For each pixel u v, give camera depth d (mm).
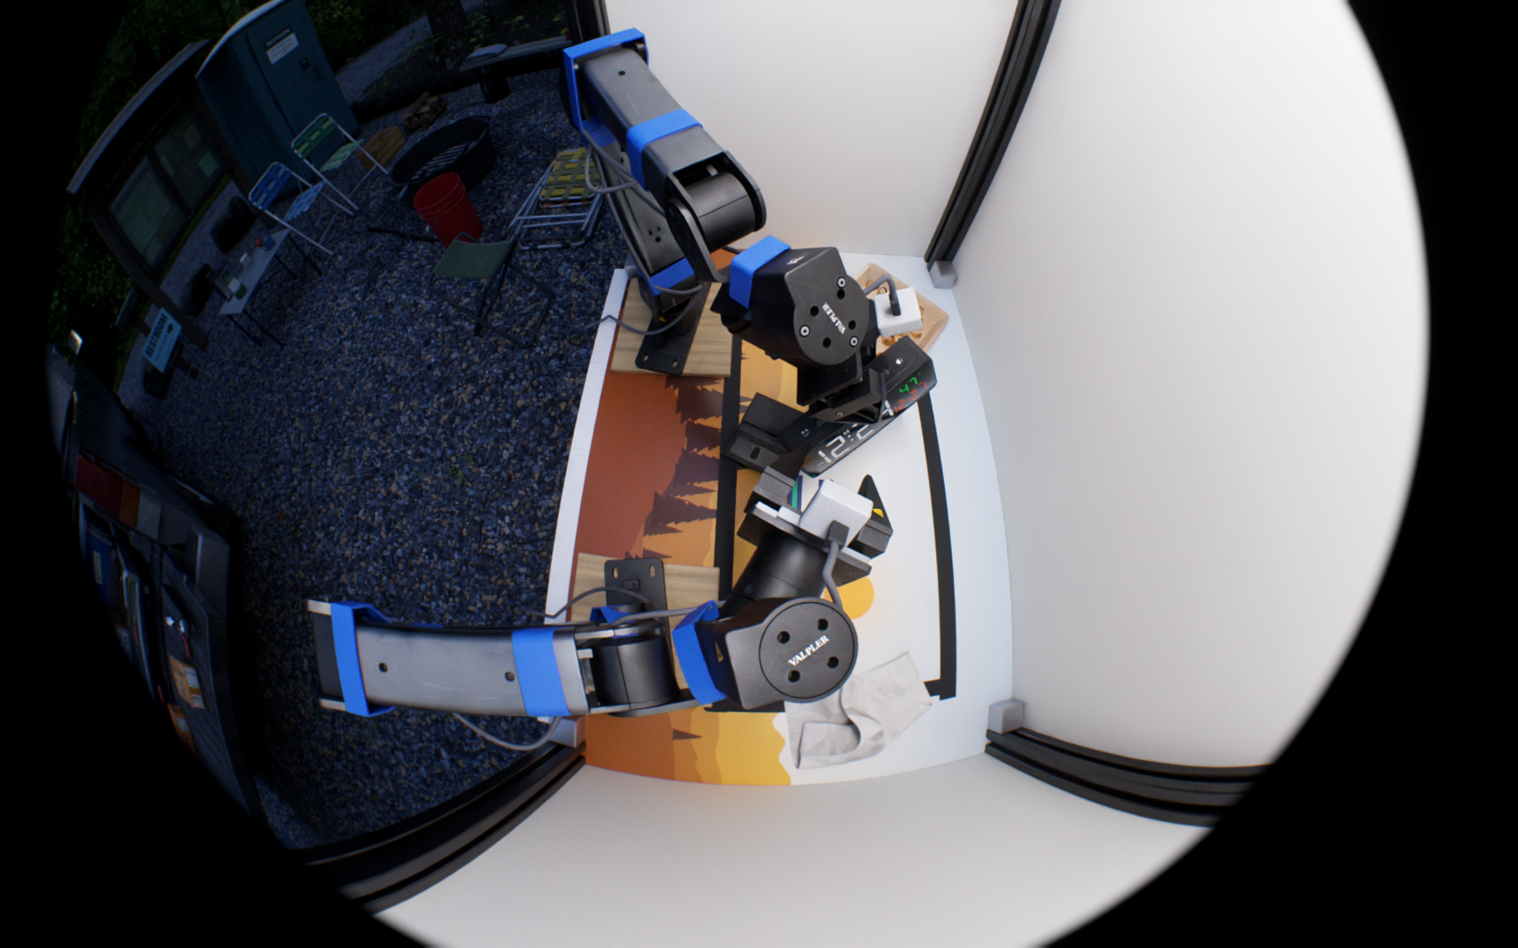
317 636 130
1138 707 140
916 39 421
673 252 518
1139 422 267
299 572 981
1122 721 148
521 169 2461
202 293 1969
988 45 406
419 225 2205
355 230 2276
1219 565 132
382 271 1995
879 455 550
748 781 305
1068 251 387
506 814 142
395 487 1294
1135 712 140
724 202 295
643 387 617
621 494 526
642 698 185
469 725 177
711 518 509
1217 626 106
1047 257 429
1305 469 73
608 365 639
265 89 1785
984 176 549
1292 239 96
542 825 158
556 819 175
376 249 2122
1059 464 384
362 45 13470
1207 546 152
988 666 367
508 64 3423
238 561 893
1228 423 161
